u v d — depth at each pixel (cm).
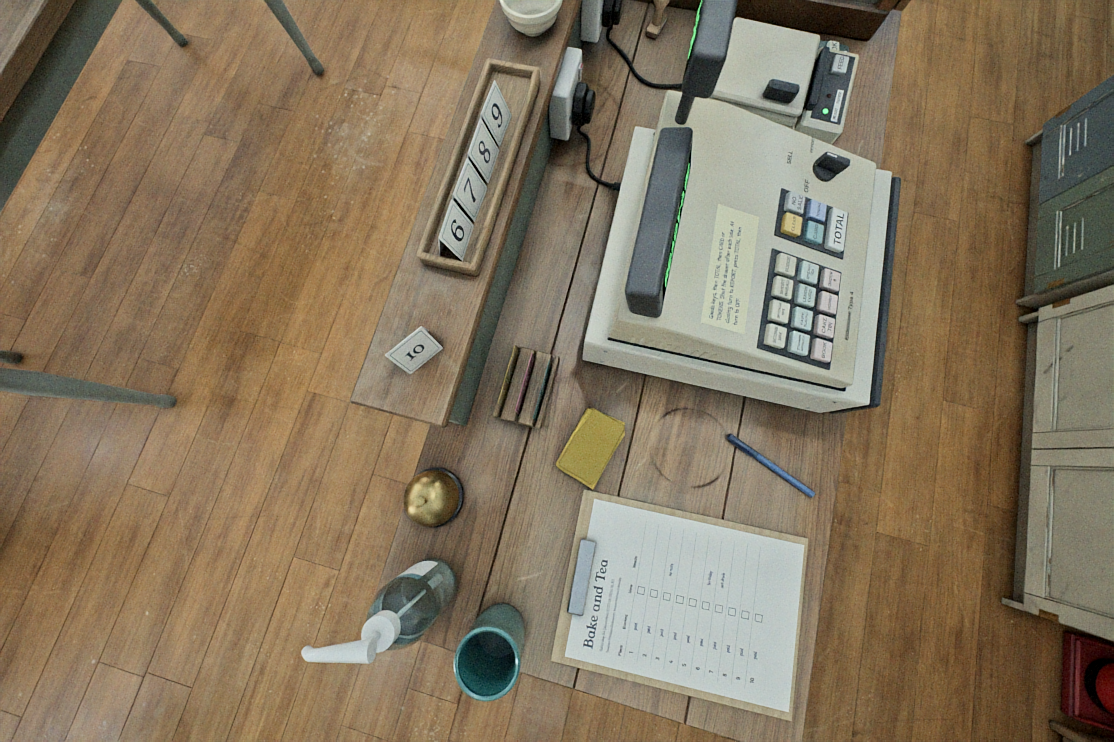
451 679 137.3
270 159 179.1
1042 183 155.3
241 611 143.5
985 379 151.1
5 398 161.5
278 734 135.7
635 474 59.3
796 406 59.2
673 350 50.7
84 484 153.9
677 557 56.6
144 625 143.6
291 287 166.9
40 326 167.0
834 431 59.6
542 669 54.7
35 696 140.2
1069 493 124.7
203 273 169.4
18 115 101.3
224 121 183.7
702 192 48.0
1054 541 125.3
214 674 139.8
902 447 147.3
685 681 53.6
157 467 154.3
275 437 155.1
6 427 159.1
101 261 171.9
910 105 174.4
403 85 184.5
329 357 160.6
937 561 139.7
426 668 138.1
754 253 48.0
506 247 58.3
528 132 54.4
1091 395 125.4
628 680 54.2
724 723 52.9
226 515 150.0
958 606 136.8
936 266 160.1
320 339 162.2
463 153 53.0
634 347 52.2
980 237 161.9
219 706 137.9
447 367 48.5
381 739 134.5
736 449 59.5
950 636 135.2
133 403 145.1
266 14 194.9
